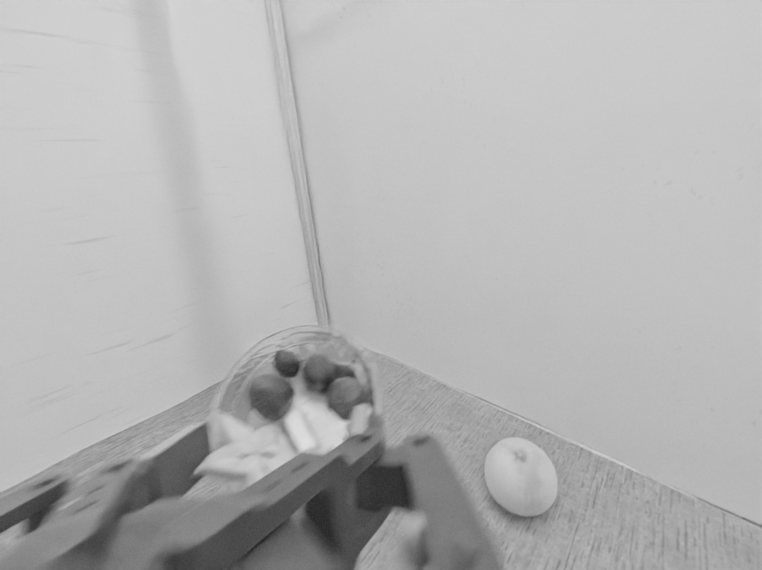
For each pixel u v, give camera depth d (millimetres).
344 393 193
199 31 566
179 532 60
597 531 376
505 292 496
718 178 308
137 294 567
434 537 62
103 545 68
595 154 368
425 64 471
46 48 442
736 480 371
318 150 694
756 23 268
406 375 675
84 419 552
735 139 294
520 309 489
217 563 59
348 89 582
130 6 498
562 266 429
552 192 411
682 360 370
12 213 450
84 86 476
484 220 484
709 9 282
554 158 398
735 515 482
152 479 118
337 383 198
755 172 292
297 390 213
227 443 162
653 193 344
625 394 423
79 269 509
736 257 316
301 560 61
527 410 535
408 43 480
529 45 379
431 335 629
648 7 306
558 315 452
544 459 390
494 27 398
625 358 410
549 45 367
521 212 444
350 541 89
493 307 519
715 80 292
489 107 430
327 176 700
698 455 387
